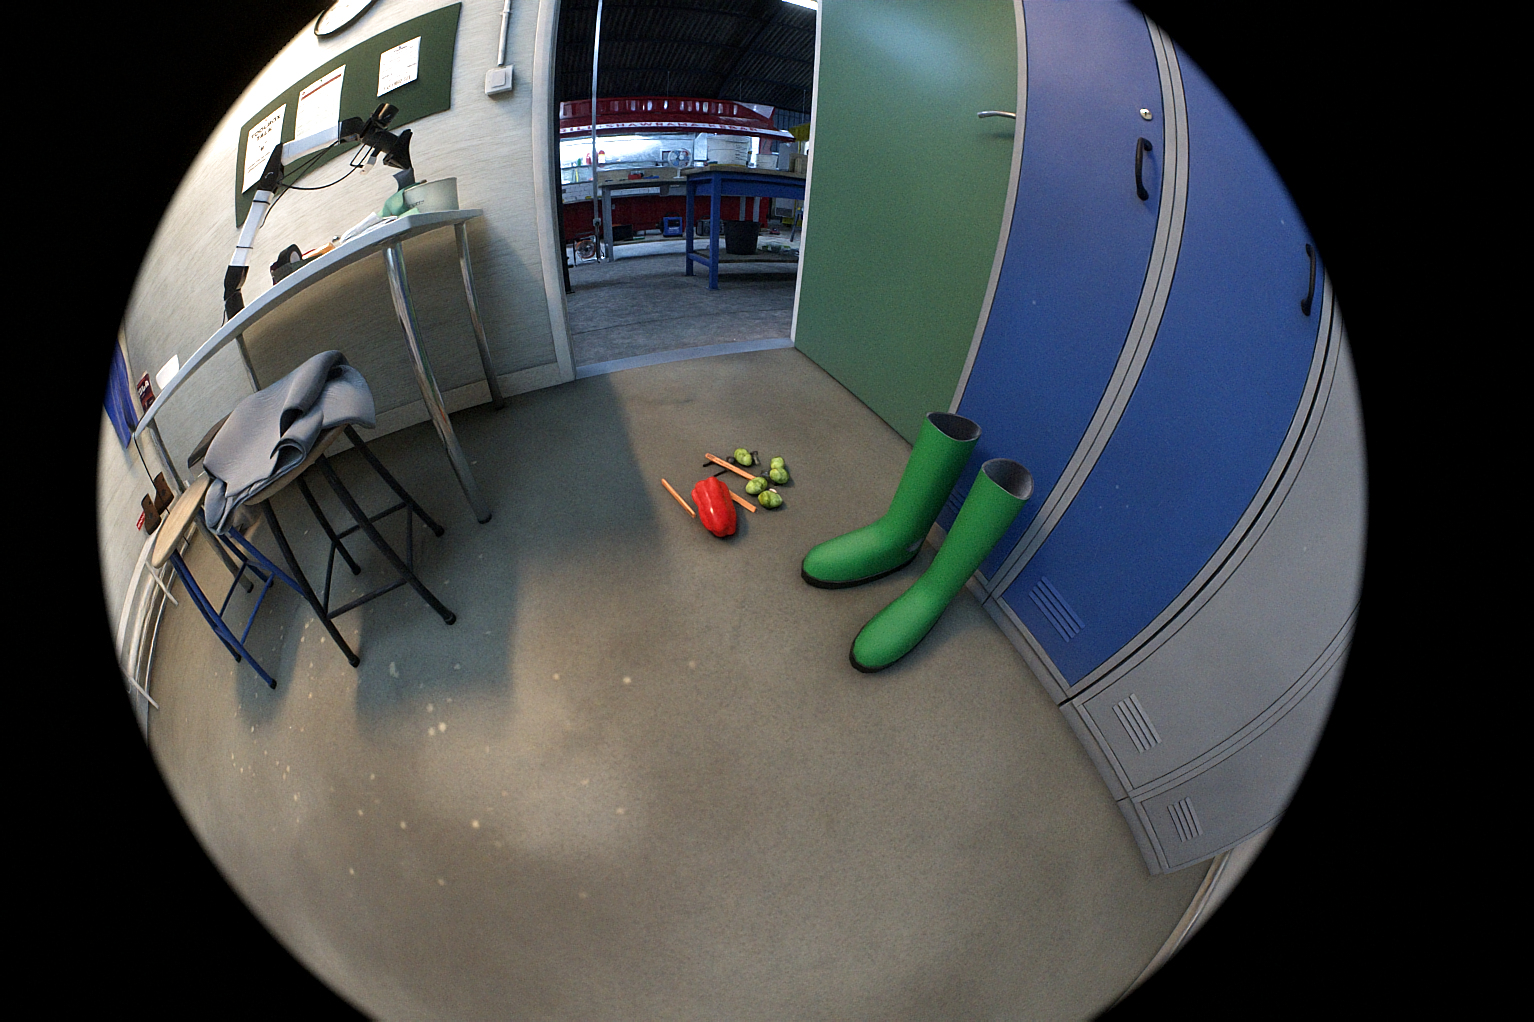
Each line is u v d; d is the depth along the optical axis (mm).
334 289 743
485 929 248
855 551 753
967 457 615
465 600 711
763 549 864
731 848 428
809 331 1586
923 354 1033
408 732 477
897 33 501
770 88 7269
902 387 1159
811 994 222
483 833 384
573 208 5039
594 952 268
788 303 2348
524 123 732
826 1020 173
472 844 363
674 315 2063
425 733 487
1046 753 486
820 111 984
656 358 1593
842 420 1278
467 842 363
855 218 1092
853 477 1060
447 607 692
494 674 603
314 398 365
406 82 382
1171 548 324
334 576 688
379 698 506
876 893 357
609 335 1822
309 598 432
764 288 2639
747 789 502
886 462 1119
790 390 1415
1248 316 120
